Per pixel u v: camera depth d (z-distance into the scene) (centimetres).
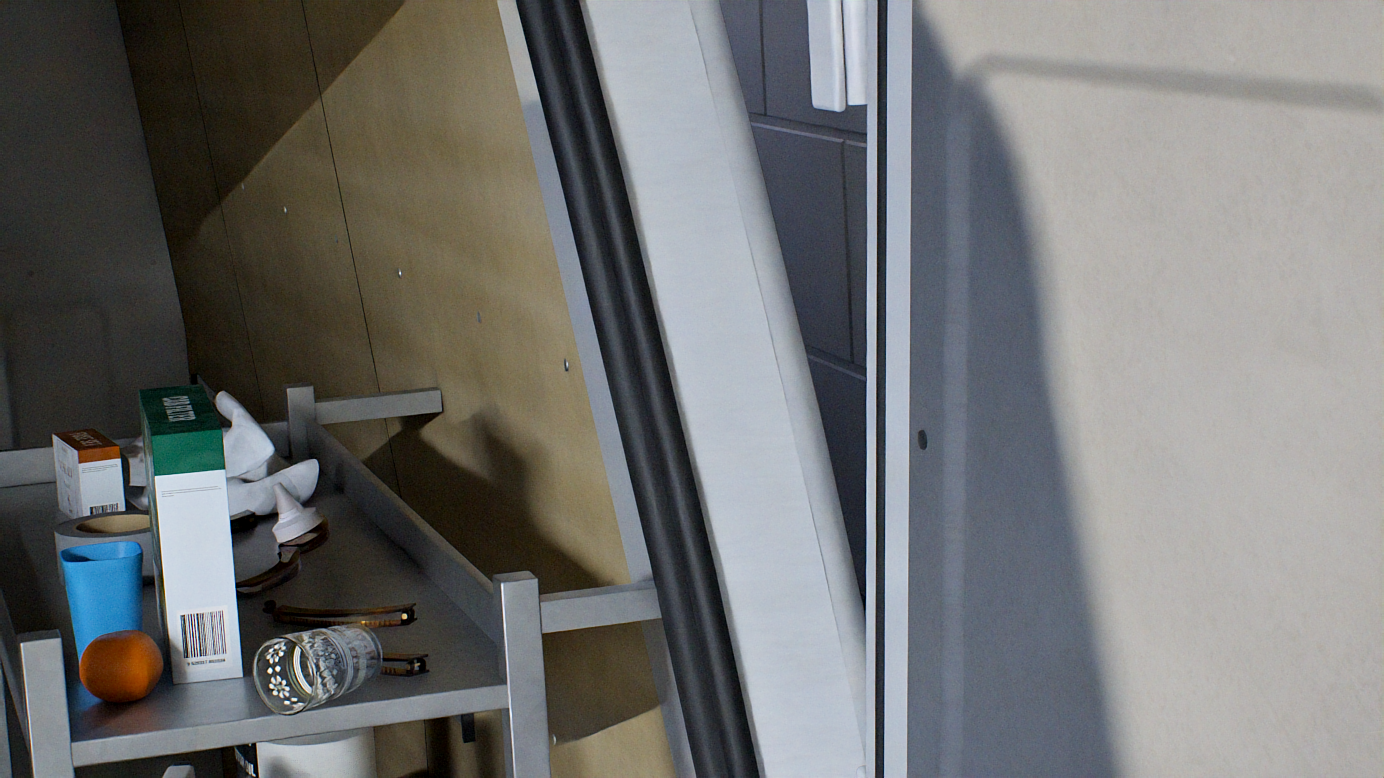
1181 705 157.4
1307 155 138.4
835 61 203.0
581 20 216.8
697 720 221.8
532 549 288.7
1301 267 140.1
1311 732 144.0
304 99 362.9
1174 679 157.9
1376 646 137.1
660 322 217.5
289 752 265.4
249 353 478.7
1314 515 141.4
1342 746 141.2
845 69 203.8
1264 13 138.9
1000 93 171.8
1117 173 158.1
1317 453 140.5
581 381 251.4
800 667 219.7
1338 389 138.0
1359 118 133.6
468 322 293.9
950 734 188.8
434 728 360.2
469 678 221.2
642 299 215.8
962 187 178.0
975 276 178.3
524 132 250.8
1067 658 171.2
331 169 355.0
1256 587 147.9
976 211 177.0
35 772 209.2
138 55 540.4
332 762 265.8
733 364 219.0
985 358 178.1
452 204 288.1
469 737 335.8
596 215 220.6
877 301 193.9
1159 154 153.1
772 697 219.1
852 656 221.0
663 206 218.4
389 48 301.3
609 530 254.0
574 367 252.7
